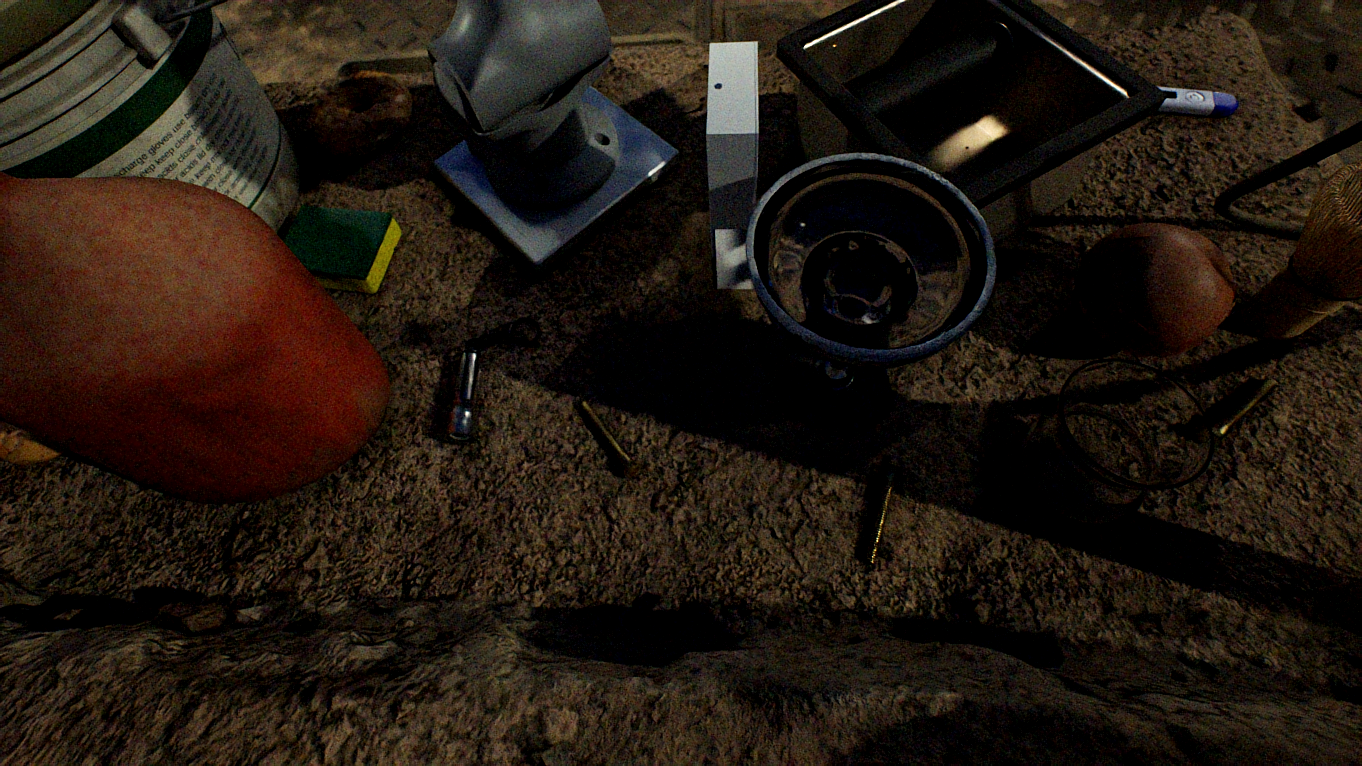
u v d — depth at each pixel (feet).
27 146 1.345
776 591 1.274
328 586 1.372
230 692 0.997
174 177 1.578
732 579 1.304
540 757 0.885
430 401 1.599
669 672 0.988
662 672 0.993
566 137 1.710
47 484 1.612
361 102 2.108
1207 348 1.436
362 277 1.713
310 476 1.470
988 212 1.476
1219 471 1.316
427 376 1.632
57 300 1.029
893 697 0.875
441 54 1.475
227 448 1.288
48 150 1.369
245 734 0.949
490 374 1.615
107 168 1.459
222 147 1.665
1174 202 1.624
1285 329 1.396
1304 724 0.886
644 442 1.485
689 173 1.855
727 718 0.895
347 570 1.397
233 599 1.375
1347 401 1.356
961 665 1.008
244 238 1.160
